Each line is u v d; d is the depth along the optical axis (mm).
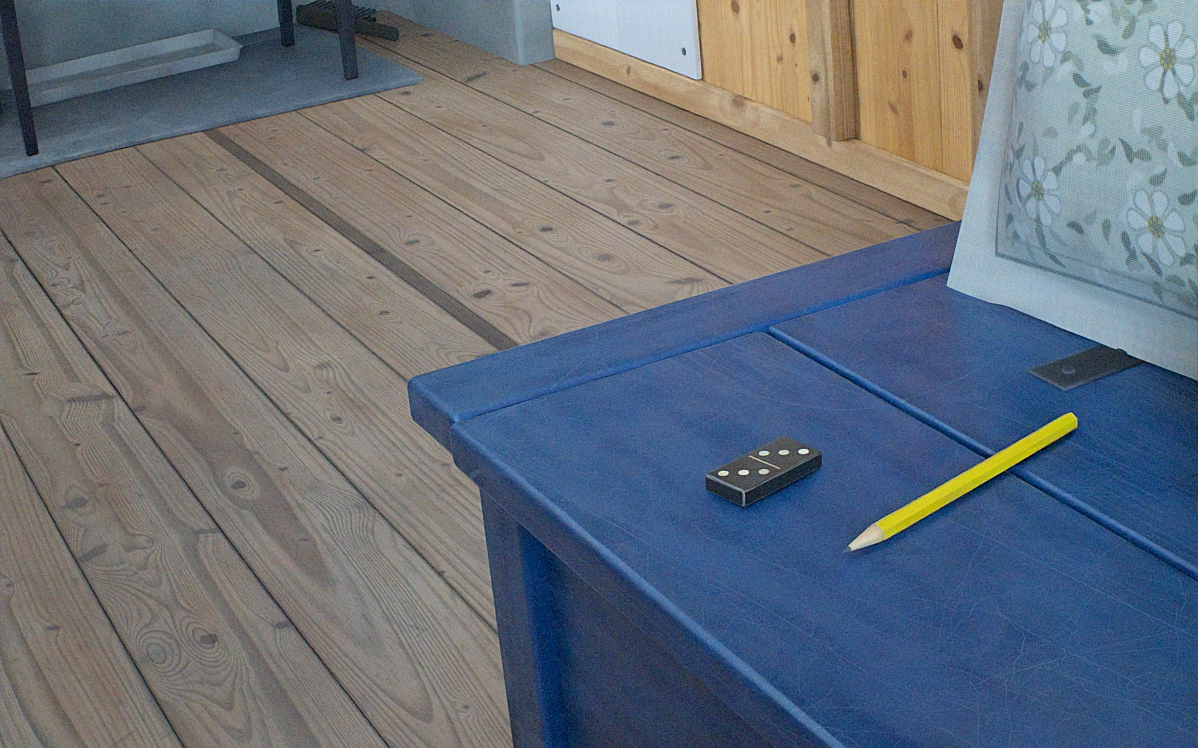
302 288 2335
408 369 2071
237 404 2027
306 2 3697
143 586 1673
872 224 2358
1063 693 626
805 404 855
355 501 1792
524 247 2394
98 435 1985
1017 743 602
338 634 1570
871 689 641
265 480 1850
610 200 2532
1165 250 794
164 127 3066
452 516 1747
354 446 1903
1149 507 736
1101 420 811
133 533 1770
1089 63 804
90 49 3518
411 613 1592
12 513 1831
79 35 3498
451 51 3386
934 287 969
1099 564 701
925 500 746
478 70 3240
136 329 2262
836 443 817
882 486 776
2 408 2077
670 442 833
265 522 1768
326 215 2589
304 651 1549
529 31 3225
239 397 2043
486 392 900
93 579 1692
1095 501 746
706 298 983
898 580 706
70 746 1441
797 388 872
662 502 782
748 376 889
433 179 2691
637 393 883
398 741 1417
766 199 2480
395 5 3713
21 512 1831
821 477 789
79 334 2266
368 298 2281
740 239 2350
